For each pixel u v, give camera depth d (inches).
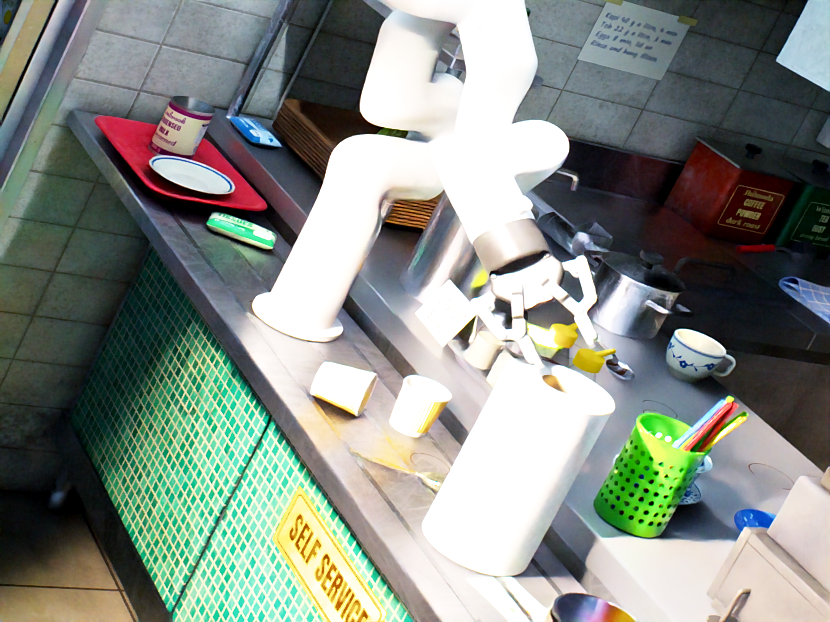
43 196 117.46
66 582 117.12
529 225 75.70
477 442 74.24
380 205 91.11
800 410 124.87
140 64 116.63
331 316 92.69
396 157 90.78
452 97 92.52
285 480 98.60
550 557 77.73
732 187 134.45
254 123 117.25
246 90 118.68
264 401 84.76
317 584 93.02
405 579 71.63
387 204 99.97
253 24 119.08
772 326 118.36
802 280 128.14
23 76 113.32
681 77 137.24
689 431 77.15
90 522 125.55
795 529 72.33
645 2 132.75
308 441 80.55
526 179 78.91
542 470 72.98
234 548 100.89
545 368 76.12
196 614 102.16
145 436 113.77
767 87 141.55
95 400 121.32
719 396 100.24
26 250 118.55
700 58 137.30
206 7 117.04
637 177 138.59
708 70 138.15
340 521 93.04
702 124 140.15
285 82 121.99
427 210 107.85
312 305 91.76
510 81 82.91
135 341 118.97
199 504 105.59
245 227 102.97
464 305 92.88
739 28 137.79
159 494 109.98
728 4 136.33
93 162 118.06
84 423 121.67
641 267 105.25
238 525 101.27
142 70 116.87
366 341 94.67
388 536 74.12
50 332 121.93
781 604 70.76
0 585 114.03
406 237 107.70
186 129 111.24
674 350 100.27
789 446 96.41
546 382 75.53
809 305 126.01
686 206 137.54
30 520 122.92
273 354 88.37
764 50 139.83
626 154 137.15
